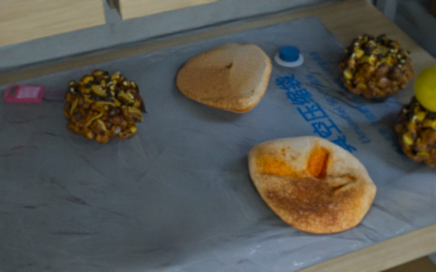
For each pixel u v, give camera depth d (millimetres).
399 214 763
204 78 937
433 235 738
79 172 827
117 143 870
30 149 864
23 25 304
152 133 885
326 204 749
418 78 804
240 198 788
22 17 301
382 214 762
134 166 834
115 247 733
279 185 774
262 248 727
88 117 844
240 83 904
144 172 826
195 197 791
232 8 1188
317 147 791
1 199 794
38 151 861
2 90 967
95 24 318
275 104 927
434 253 965
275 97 939
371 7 1137
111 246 734
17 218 770
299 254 720
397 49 930
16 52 1082
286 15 1120
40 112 922
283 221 757
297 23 1098
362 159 837
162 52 1037
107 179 818
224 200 784
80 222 761
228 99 888
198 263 712
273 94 947
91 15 314
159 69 1001
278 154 795
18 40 308
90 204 783
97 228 755
